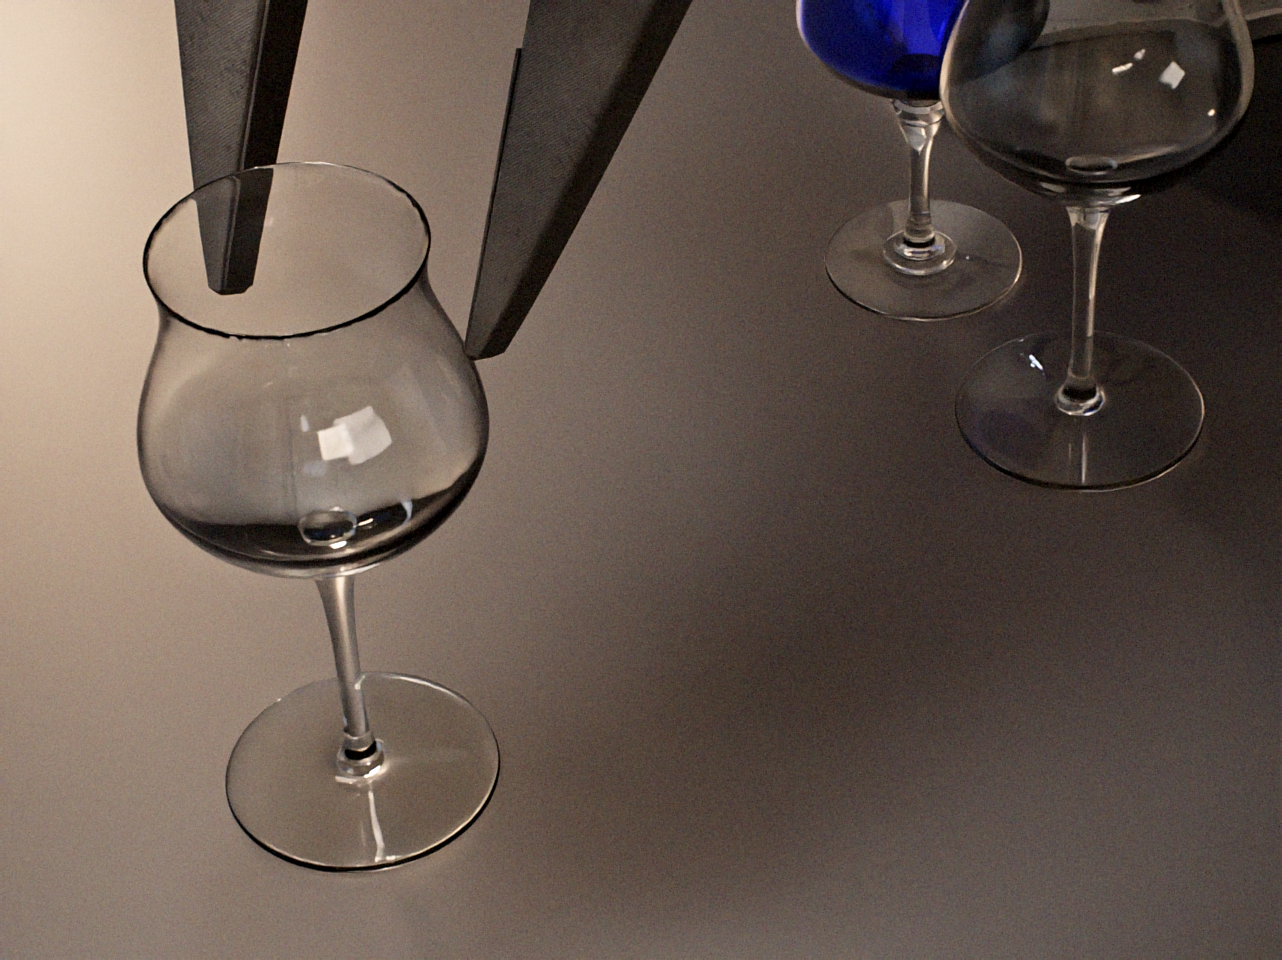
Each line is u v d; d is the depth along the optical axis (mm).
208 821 1065
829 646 1111
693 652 1112
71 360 1242
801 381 1213
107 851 1058
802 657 1108
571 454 1189
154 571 1154
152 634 1130
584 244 1280
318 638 1125
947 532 1150
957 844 1043
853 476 1173
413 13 1403
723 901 1030
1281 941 1008
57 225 1305
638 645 1115
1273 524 1145
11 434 1212
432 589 1140
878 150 1316
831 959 1011
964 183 1297
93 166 1333
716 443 1190
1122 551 1138
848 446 1185
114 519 1175
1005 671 1098
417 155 1328
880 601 1126
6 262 1288
